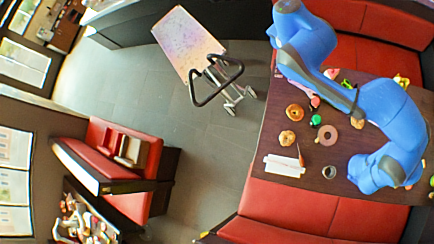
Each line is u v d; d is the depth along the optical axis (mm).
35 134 1678
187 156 2177
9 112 1303
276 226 1236
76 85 3881
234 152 1964
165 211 2109
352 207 1024
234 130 2013
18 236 1242
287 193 1258
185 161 2175
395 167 298
